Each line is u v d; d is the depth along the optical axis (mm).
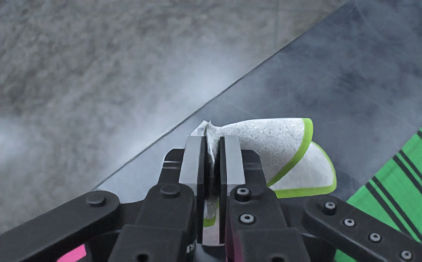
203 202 100
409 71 358
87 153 1228
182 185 92
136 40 1362
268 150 138
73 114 1297
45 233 70
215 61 1262
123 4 1450
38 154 1266
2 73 1462
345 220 75
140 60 1323
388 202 313
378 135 342
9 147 1307
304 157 207
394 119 344
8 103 1388
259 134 135
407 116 342
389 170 324
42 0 1586
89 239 76
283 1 1307
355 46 381
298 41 396
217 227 212
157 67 1298
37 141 1288
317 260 81
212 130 130
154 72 1292
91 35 1420
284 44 1238
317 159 224
